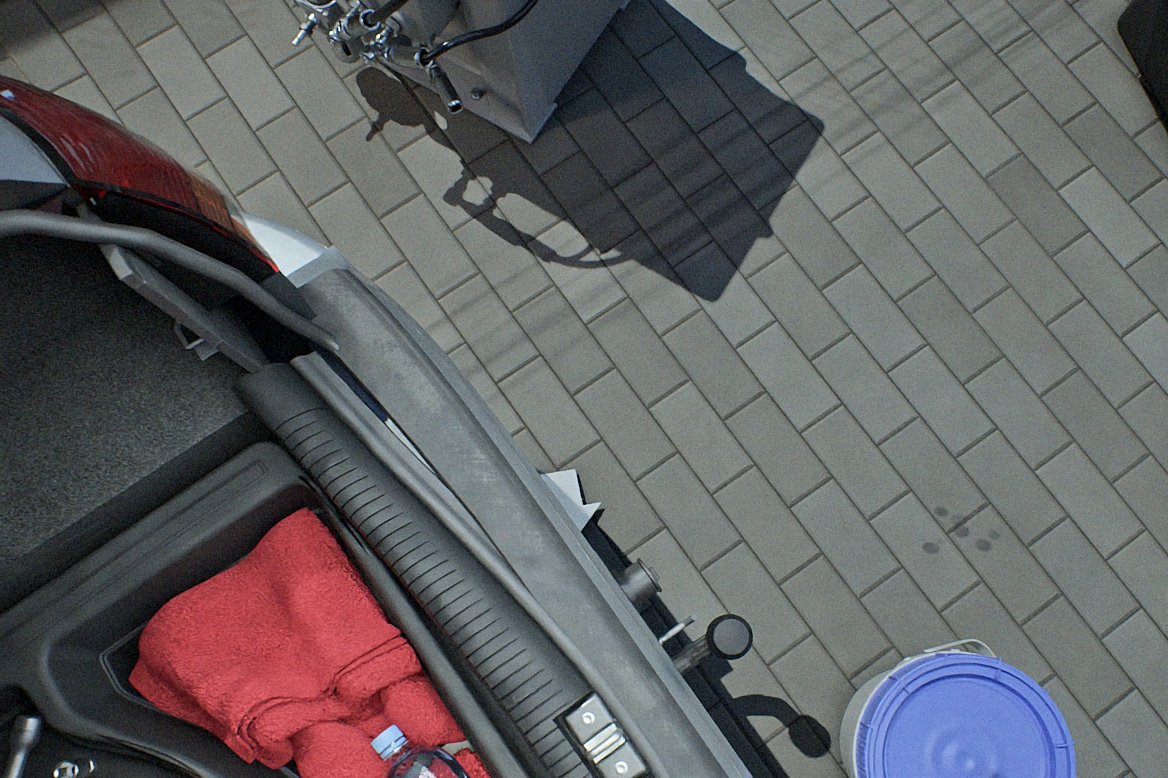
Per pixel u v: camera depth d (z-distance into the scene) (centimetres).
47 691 94.2
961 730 128.8
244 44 177.1
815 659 154.0
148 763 98.9
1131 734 151.9
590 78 176.1
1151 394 164.0
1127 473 161.0
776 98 175.5
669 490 159.8
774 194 171.4
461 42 132.8
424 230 169.4
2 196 65.5
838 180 172.1
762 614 155.5
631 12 179.1
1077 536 158.6
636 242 169.3
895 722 128.9
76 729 93.5
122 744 93.2
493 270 167.9
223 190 170.8
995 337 165.9
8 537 95.5
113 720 95.6
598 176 171.9
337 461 92.3
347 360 97.7
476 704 94.3
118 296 98.0
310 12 156.5
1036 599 156.4
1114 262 169.1
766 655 154.1
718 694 152.8
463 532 93.7
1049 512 159.5
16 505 95.5
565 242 169.2
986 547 158.1
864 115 174.9
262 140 172.9
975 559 157.7
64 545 100.1
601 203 170.8
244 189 170.9
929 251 169.3
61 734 99.5
